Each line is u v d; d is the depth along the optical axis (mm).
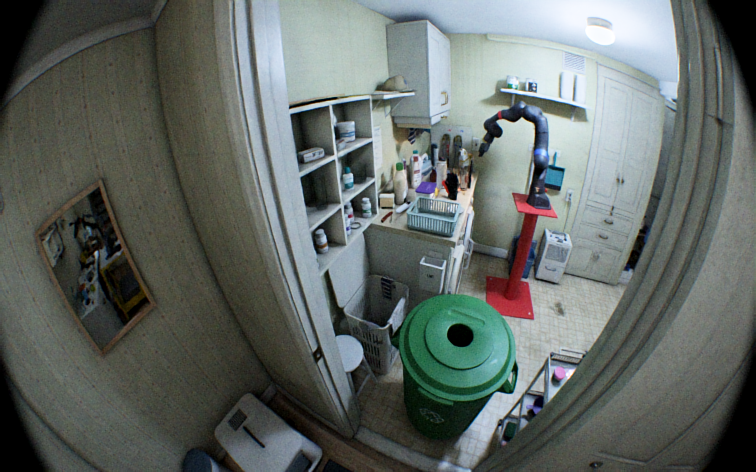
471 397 817
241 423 977
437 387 871
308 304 708
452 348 984
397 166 1684
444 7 1164
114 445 395
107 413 423
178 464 734
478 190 2452
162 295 780
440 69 1693
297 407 1451
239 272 805
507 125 2005
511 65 1722
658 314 185
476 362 908
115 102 450
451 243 1360
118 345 557
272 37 418
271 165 507
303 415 1406
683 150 134
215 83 430
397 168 1691
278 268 598
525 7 892
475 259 2666
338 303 1438
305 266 671
